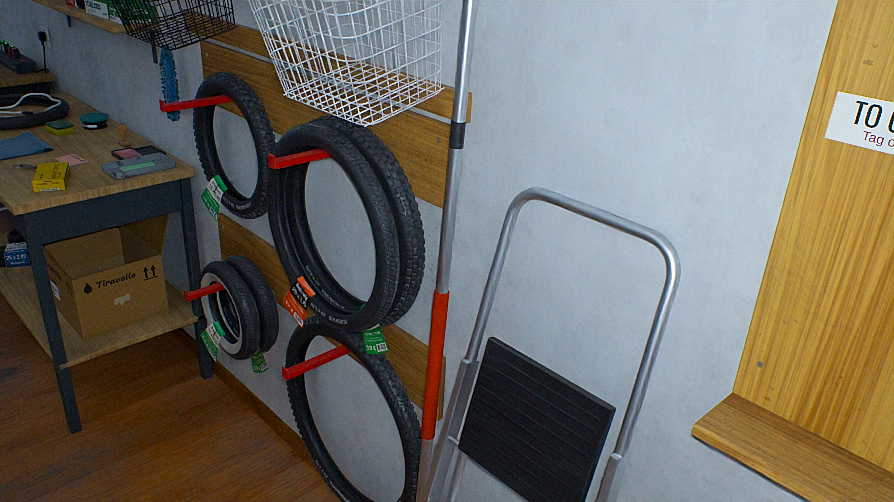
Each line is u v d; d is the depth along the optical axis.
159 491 2.251
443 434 1.498
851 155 0.914
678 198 1.132
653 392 1.272
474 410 1.440
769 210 1.031
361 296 1.888
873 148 0.894
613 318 1.292
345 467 2.223
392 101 1.579
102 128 2.734
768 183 1.021
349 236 1.852
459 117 1.312
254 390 2.581
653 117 1.125
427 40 1.406
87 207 2.237
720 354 1.153
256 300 2.155
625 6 1.109
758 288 1.075
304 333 2.004
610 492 1.232
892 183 0.889
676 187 1.129
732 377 1.148
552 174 1.305
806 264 0.994
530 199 1.337
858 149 0.907
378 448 2.041
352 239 1.846
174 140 2.498
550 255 1.362
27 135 2.568
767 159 1.013
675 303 1.188
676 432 1.259
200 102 1.923
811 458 1.006
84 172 2.323
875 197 0.907
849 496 0.944
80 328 2.459
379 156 1.544
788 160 0.992
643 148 1.153
